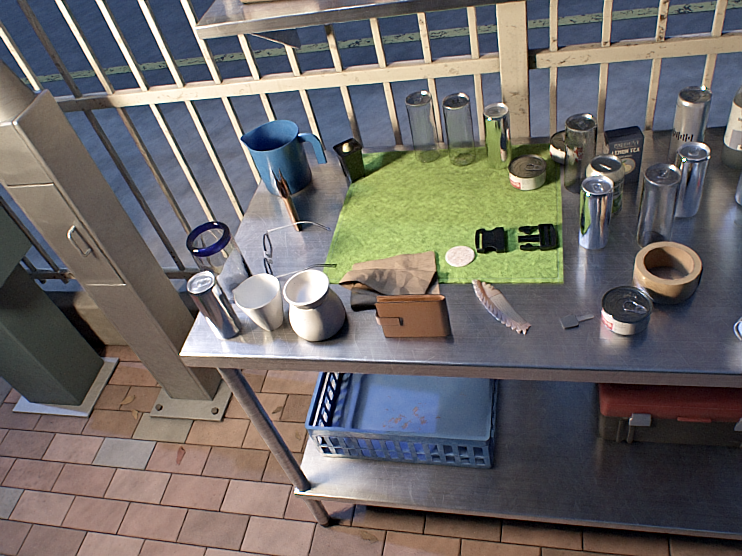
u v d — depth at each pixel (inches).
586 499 57.32
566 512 56.90
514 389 66.72
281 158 52.97
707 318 38.54
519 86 53.97
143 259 70.43
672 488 56.40
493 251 45.96
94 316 91.58
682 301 39.62
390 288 44.50
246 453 79.07
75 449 84.95
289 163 53.64
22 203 61.10
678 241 43.22
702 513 54.42
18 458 85.97
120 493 78.77
